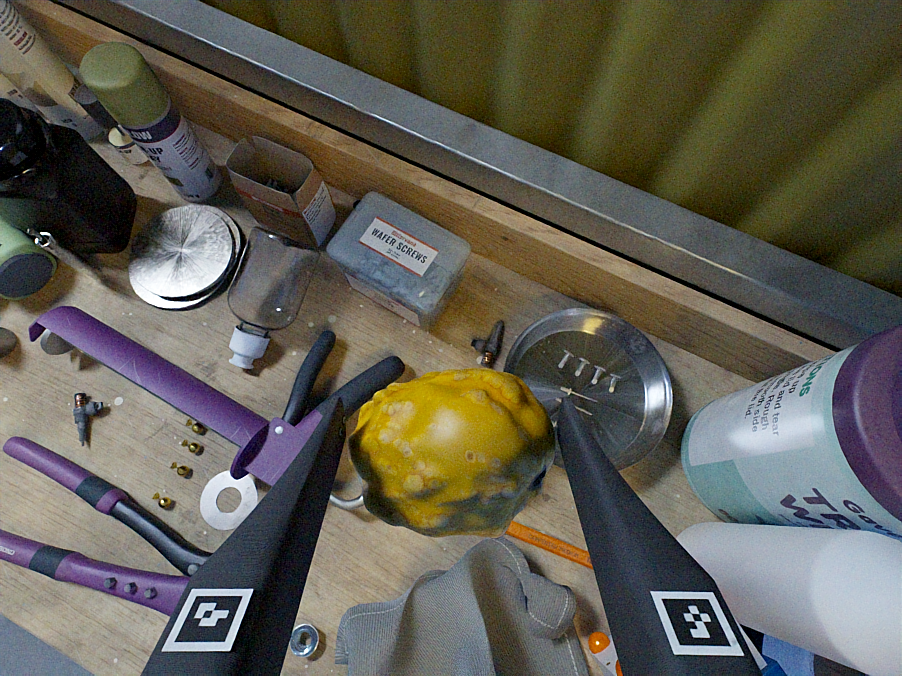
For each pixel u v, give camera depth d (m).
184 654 0.098
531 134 0.455
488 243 0.515
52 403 0.496
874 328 0.397
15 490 0.471
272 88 0.495
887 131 0.309
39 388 0.501
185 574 0.432
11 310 0.525
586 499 0.146
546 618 0.410
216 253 0.529
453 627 0.421
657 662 0.099
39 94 0.526
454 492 0.162
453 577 0.406
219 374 0.506
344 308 0.528
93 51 0.426
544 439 0.174
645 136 0.407
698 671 0.095
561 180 0.438
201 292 0.526
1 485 0.472
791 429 0.328
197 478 0.475
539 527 0.463
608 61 0.363
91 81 0.417
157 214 0.561
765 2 0.292
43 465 0.456
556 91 0.409
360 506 0.442
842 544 0.275
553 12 0.344
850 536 0.279
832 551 0.275
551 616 0.411
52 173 0.446
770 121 0.342
